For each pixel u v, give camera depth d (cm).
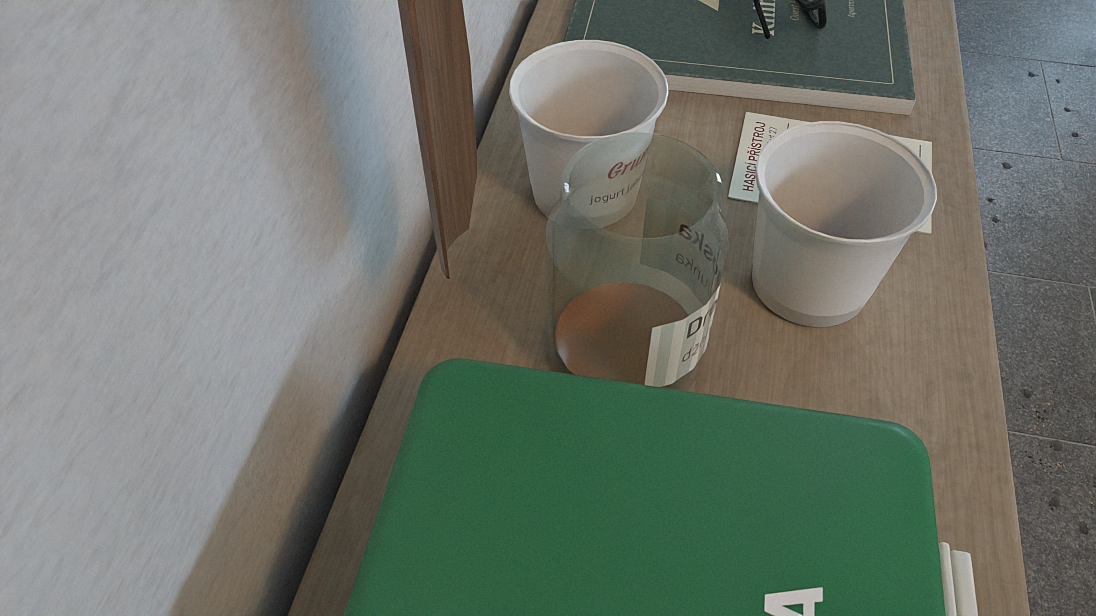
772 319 41.8
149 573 25.8
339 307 36.9
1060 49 218.5
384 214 40.5
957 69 53.9
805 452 27.6
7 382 18.9
